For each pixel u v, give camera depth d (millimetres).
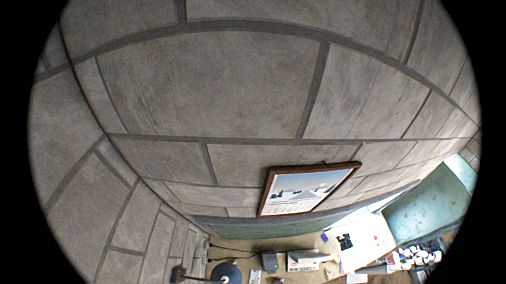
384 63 155
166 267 362
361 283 967
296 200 453
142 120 212
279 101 204
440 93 177
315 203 507
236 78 178
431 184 692
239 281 495
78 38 87
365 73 170
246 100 201
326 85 187
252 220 602
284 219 610
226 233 843
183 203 488
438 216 490
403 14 93
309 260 728
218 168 310
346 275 1150
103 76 144
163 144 255
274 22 134
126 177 292
